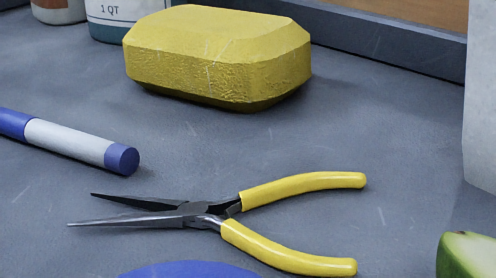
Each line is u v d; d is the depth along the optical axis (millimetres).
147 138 440
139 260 320
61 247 332
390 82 499
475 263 221
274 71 449
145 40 485
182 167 401
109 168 394
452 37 477
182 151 420
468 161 356
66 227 349
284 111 464
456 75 484
